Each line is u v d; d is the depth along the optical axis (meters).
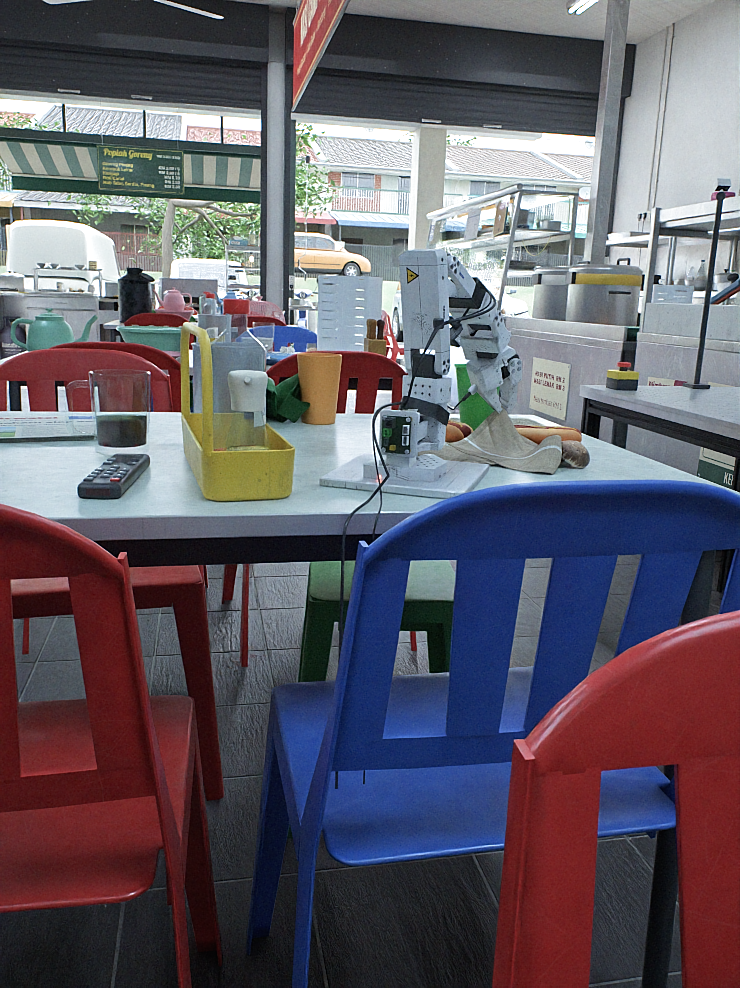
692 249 6.924
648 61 7.564
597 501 0.645
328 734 0.716
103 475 0.858
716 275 5.991
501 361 1.098
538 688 0.717
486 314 1.020
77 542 0.561
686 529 0.678
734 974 0.378
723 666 0.371
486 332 1.078
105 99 9.191
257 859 1.155
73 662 2.131
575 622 0.693
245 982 1.163
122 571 0.579
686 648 0.367
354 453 1.130
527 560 3.109
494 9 6.964
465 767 0.942
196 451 0.876
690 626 0.372
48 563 0.569
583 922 0.361
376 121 9.826
